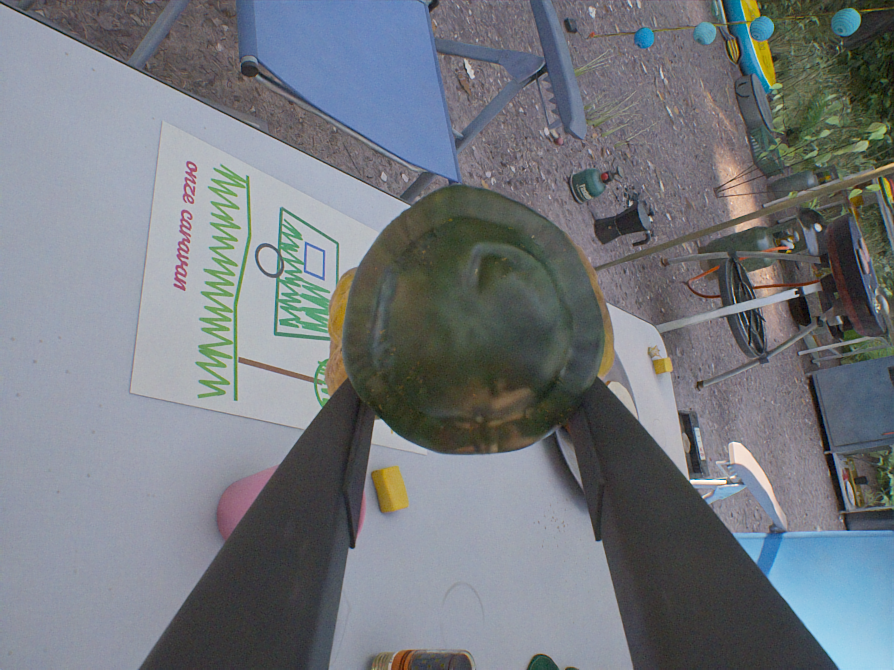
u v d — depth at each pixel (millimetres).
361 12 1338
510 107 2649
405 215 160
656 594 118
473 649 683
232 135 606
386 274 156
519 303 143
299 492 144
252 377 559
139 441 475
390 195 766
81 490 439
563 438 909
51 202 469
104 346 473
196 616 116
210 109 594
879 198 5339
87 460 446
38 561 410
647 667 113
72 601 419
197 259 546
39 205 462
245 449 539
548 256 159
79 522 433
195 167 566
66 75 500
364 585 597
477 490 750
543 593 798
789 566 1850
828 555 1822
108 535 445
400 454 671
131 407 477
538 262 151
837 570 1805
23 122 467
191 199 556
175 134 559
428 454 703
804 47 8781
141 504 466
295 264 625
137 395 482
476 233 151
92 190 494
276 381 576
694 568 122
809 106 7790
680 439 1236
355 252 691
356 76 1241
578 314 159
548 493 858
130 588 447
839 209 7516
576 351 159
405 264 151
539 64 1339
